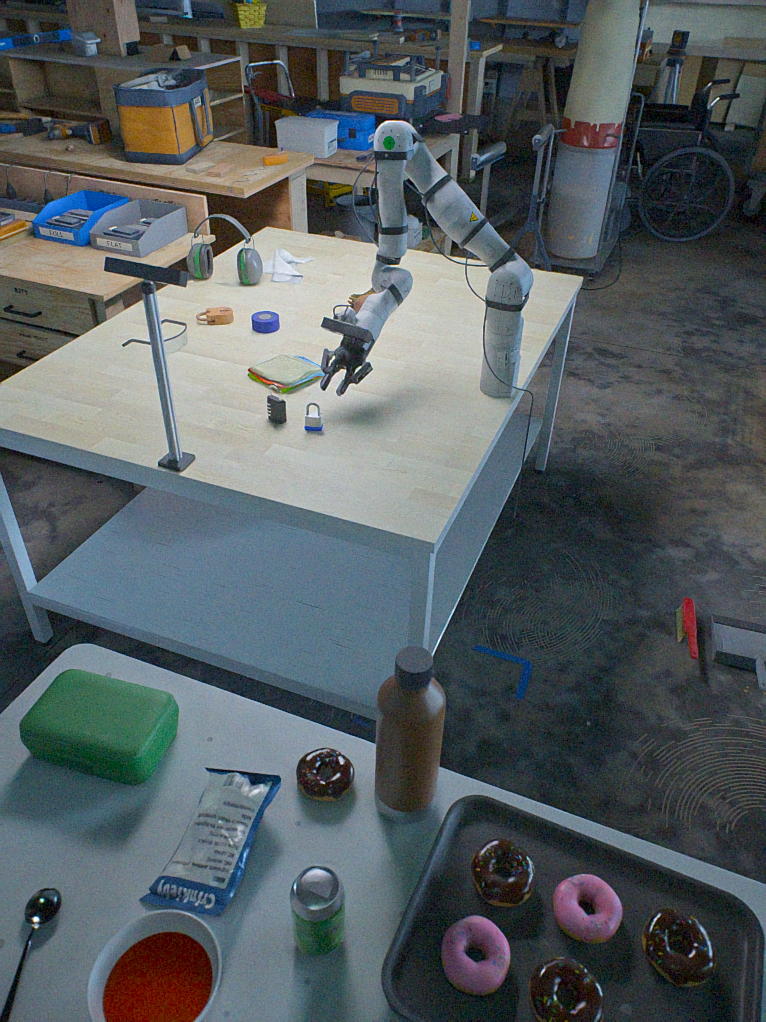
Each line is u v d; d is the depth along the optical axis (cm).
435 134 445.5
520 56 911.1
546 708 225.4
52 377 206.5
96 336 226.7
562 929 101.8
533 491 310.5
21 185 318.9
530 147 770.6
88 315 260.0
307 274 269.8
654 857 111.9
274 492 168.5
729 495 311.8
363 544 165.2
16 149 332.8
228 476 172.8
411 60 403.8
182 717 128.9
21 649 238.2
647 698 229.4
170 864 107.8
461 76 451.0
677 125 517.2
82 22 521.4
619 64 426.4
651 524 295.5
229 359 217.6
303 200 349.8
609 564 276.5
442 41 644.9
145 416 192.1
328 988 97.3
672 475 322.0
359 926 103.2
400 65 427.5
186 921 97.6
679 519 298.4
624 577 271.3
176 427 171.2
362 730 217.7
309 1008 95.5
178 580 230.1
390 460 179.5
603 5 413.9
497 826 114.6
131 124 311.4
